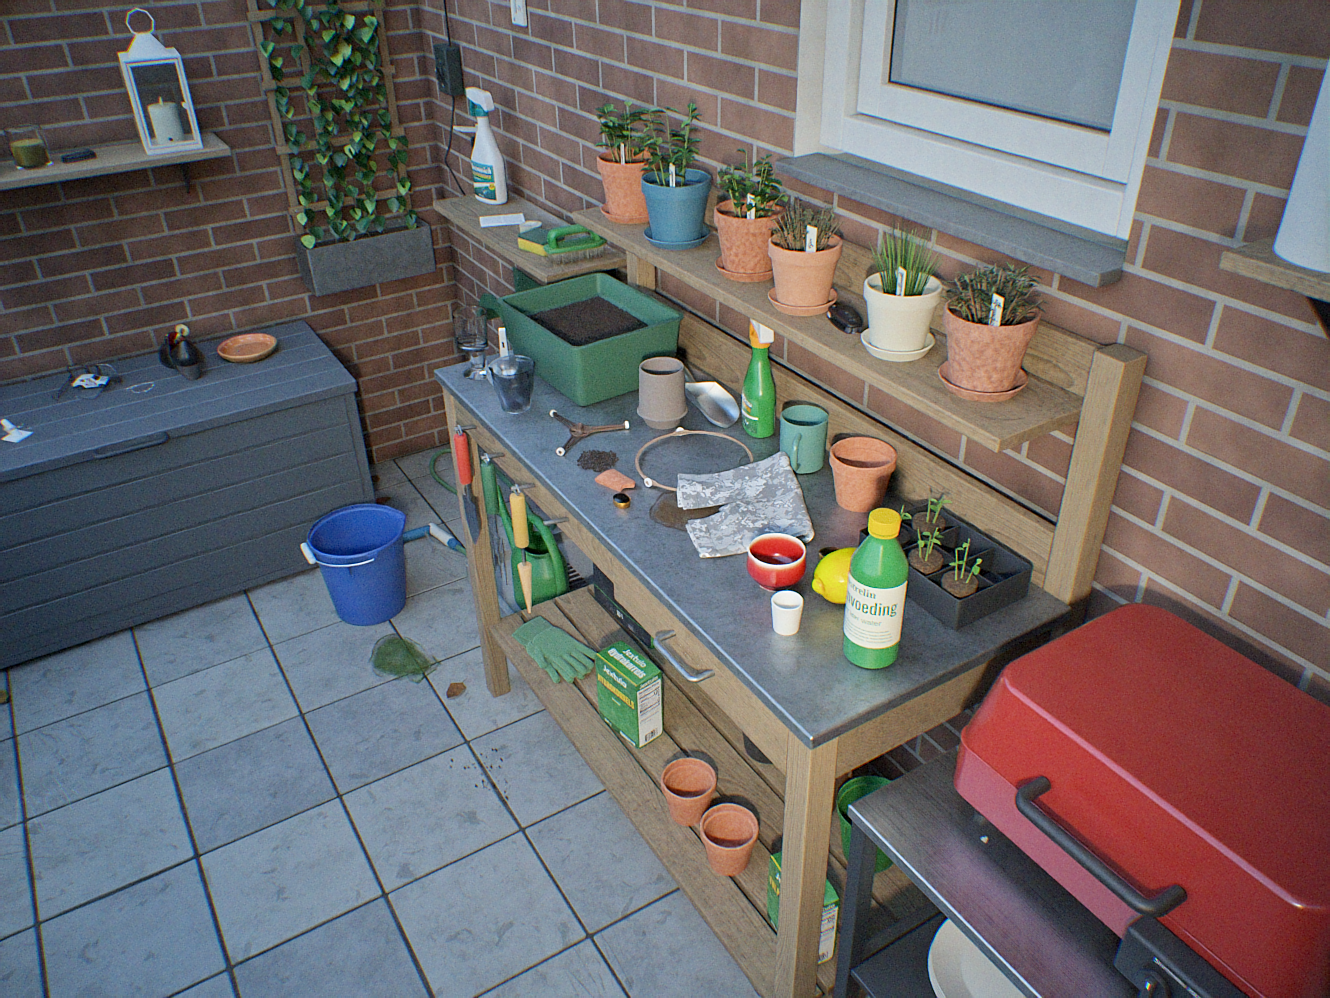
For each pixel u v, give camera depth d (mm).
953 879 1184
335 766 2378
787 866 1418
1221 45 1086
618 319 2093
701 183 1809
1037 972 1086
